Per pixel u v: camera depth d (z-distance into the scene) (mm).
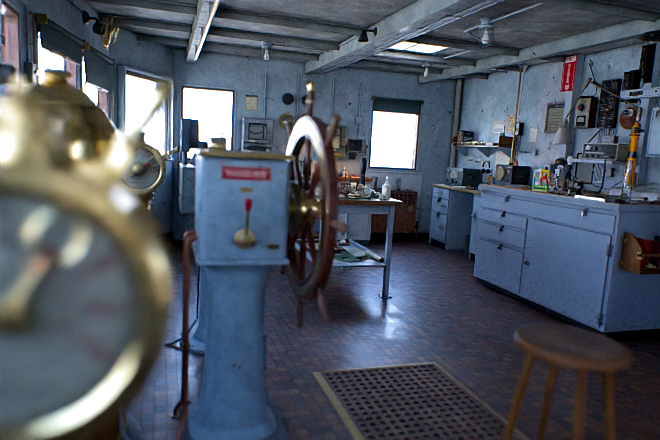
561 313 4134
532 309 4429
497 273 4917
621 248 3673
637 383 3040
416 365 3095
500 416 2552
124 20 4781
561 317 4188
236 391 2164
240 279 2098
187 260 2071
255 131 6579
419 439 2313
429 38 4904
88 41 4420
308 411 2504
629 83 4718
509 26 4337
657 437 2445
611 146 4607
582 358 1467
